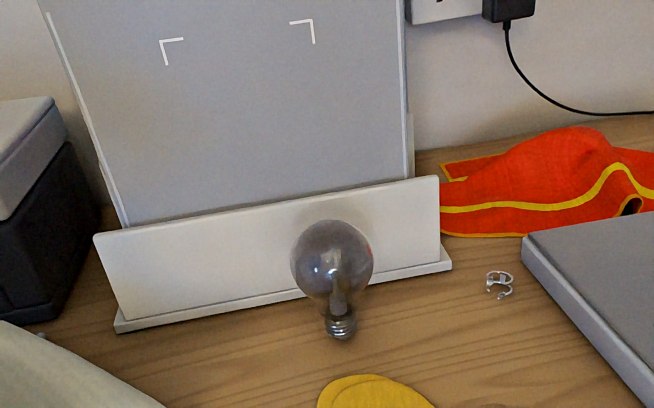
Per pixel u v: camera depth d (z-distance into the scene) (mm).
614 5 698
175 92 405
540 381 389
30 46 621
